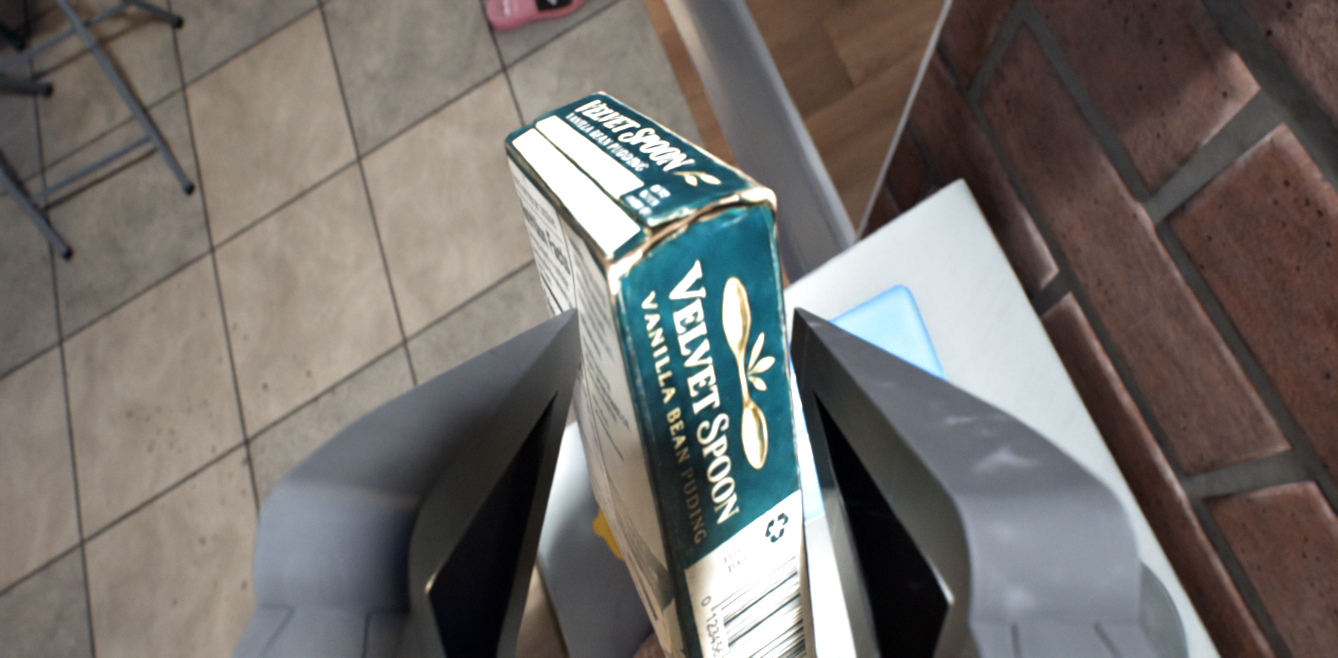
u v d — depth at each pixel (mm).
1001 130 438
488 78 1543
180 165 1581
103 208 1576
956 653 74
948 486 75
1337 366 277
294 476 77
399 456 83
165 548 1355
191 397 1430
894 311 419
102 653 1317
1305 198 266
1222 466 357
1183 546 406
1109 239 378
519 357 116
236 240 1513
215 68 1642
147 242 1539
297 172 1539
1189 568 407
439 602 107
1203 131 298
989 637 69
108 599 1342
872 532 112
